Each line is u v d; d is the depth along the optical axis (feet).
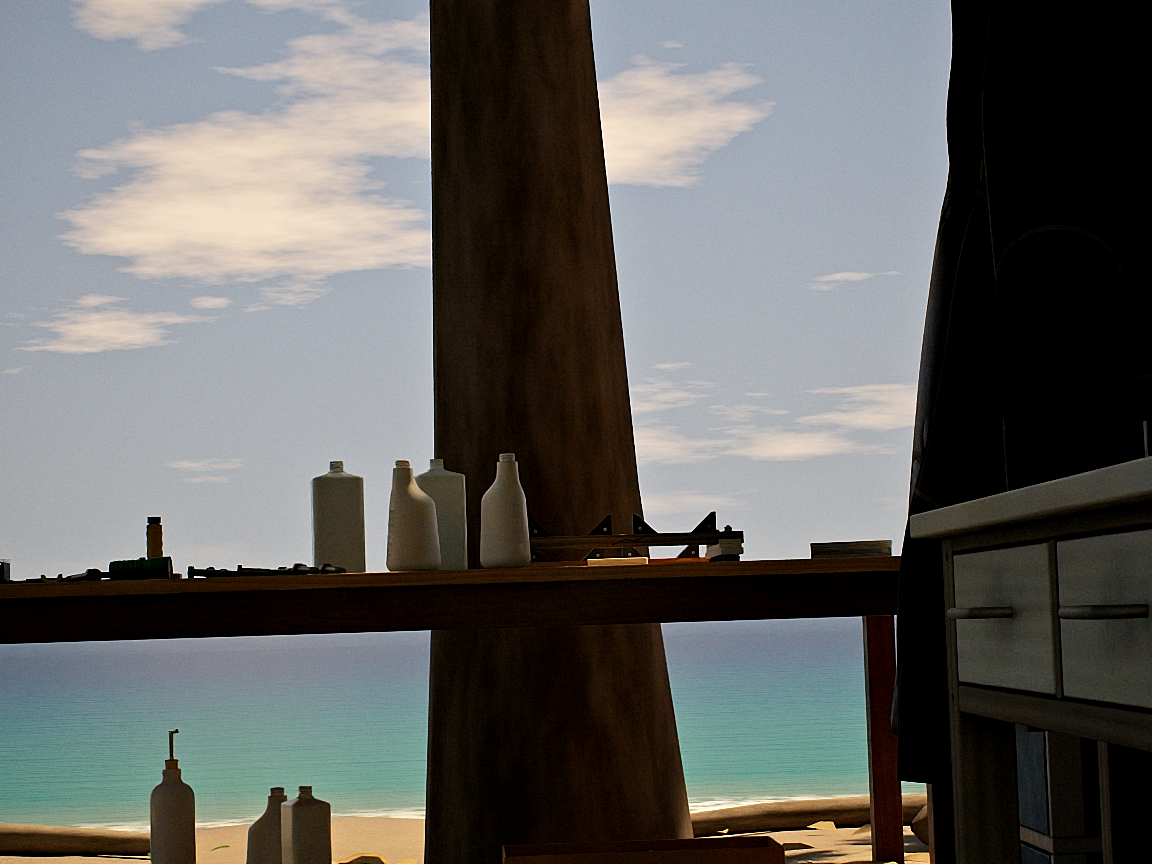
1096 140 8.092
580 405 17.781
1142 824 8.745
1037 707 5.936
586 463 17.745
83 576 13.325
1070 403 8.009
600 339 17.972
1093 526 5.319
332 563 14.087
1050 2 8.136
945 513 6.644
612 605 13.383
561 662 17.405
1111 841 8.742
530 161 17.849
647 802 17.512
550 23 18.061
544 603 13.373
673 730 18.049
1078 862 9.251
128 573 13.580
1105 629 5.240
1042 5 8.135
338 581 13.190
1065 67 8.114
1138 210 8.122
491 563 13.408
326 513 14.104
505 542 13.376
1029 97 8.102
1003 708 6.343
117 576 13.585
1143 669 4.937
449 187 18.097
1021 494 5.666
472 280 17.859
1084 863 9.251
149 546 14.832
